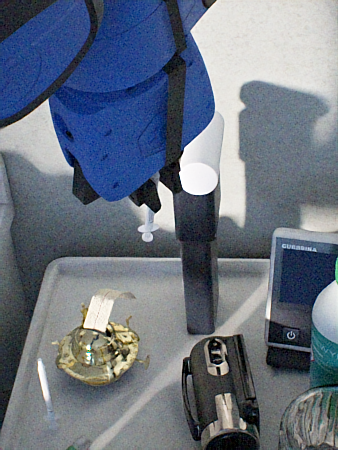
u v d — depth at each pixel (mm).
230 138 1000
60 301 1029
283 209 1055
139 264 1048
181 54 545
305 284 902
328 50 924
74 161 599
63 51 408
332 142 992
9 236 1101
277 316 919
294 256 897
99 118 530
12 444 868
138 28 465
